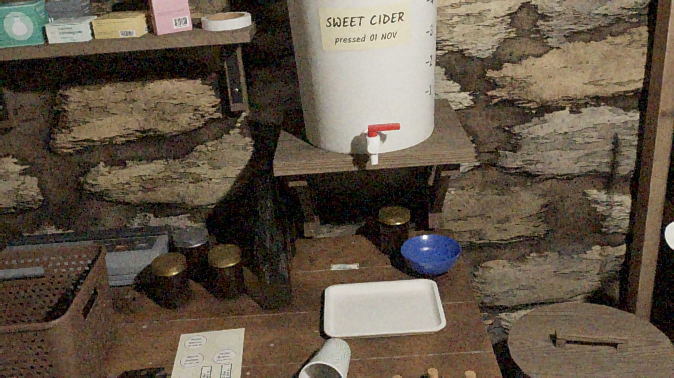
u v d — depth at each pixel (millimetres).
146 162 1672
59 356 1111
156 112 1610
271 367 1236
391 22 1197
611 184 1703
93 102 1601
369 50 1211
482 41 1556
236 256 1421
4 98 1562
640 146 1642
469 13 1531
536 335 1474
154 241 1568
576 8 1513
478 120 1643
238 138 1646
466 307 1363
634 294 1709
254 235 1749
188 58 1569
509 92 1588
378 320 1338
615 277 1820
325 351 1156
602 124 1624
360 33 1197
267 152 1674
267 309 1410
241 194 1711
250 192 1717
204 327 1368
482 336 1273
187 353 1291
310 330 1332
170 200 1712
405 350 1252
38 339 1092
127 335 1363
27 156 1675
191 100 1599
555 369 1368
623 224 1729
